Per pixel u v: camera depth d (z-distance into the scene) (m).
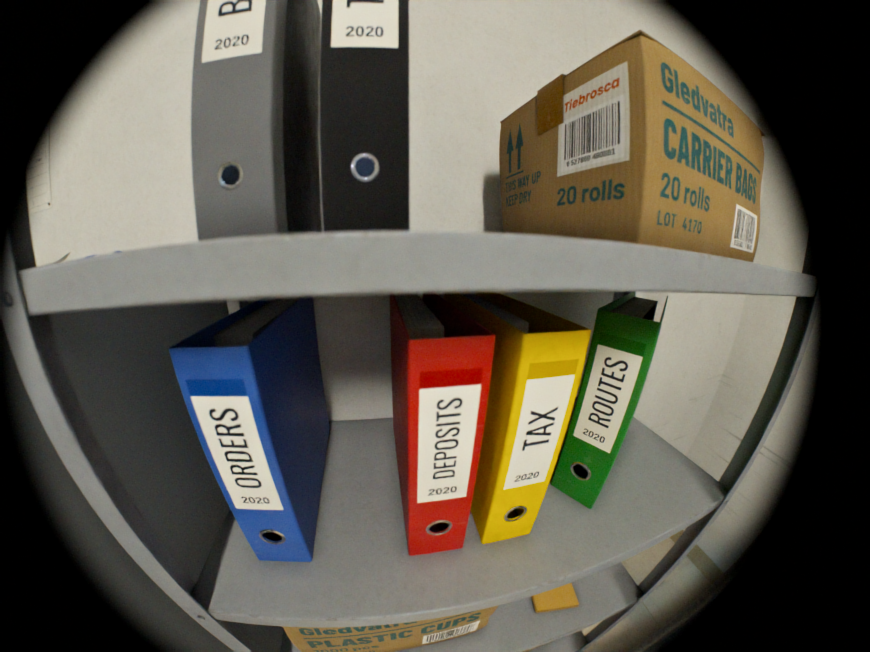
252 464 0.232
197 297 0.113
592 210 0.236
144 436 0.258
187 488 0.319
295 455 0.296
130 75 0.323
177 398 0.330
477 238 0.121
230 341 0.261
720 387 0.786
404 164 0.195
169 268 0.107
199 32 0.138
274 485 0.242
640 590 0.437
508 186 0.376
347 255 0.116
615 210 0.212
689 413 0.807
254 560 0.281
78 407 0.149
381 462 0.473
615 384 0.306
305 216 0.286
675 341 0.677
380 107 0.179
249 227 0.194
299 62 0.221
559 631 0.400
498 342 0.276
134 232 0.422
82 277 0.099
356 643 0.345
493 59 0.412
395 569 0.287
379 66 0.169
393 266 0.120
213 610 0.209
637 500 0.345
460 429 0.246
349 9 0.150
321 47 0.159
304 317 0.400
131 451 0.234
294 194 0.242
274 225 0.196
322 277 0.118
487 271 0.126
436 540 0.300
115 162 0.373
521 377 0.237
